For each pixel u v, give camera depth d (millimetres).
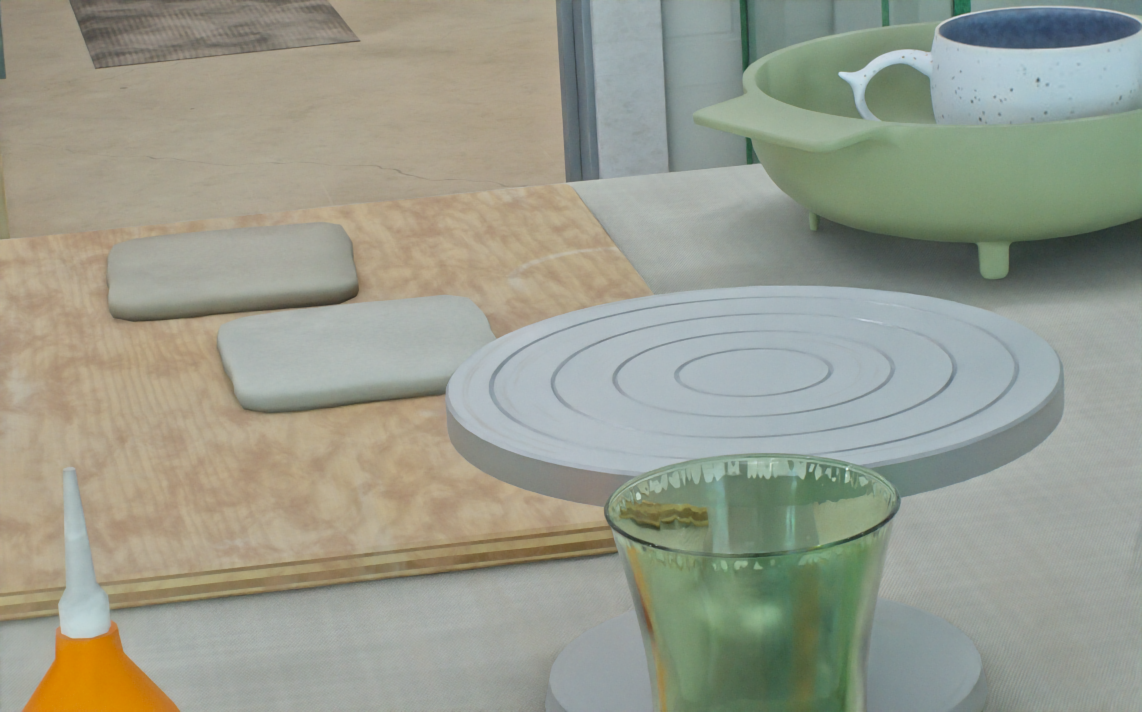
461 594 1096
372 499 1155
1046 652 1018
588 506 1135
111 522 1147
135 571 1099
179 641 1069
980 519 1134
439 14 6413
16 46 6374
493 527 1121
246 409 1261
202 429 1241
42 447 1231
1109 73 1424
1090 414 1233
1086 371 1283
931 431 904
